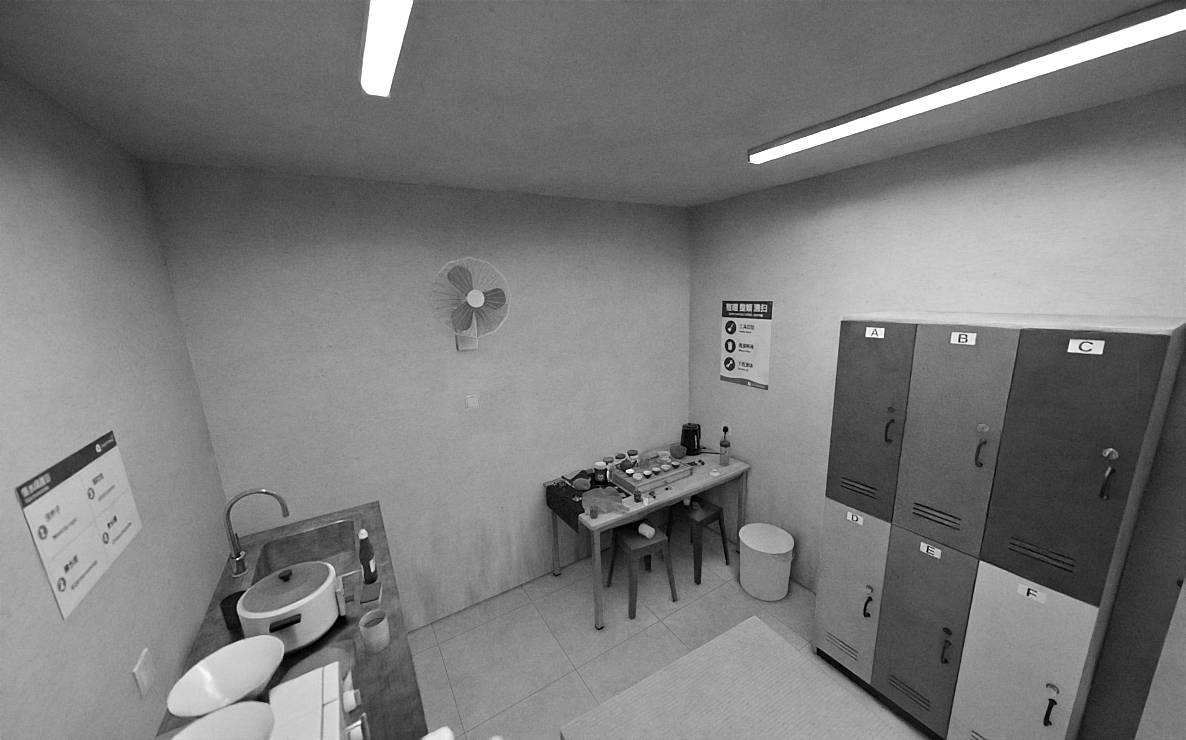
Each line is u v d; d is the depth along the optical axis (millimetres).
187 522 1521
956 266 1882
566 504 2578
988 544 1556
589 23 907
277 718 867
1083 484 1327
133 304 1398
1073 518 1358
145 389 1380
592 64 1075
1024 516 1459
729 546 3258
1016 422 1441
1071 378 1316
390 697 1187
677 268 3210
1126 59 1158
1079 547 1356
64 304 1043
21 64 976
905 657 1870
